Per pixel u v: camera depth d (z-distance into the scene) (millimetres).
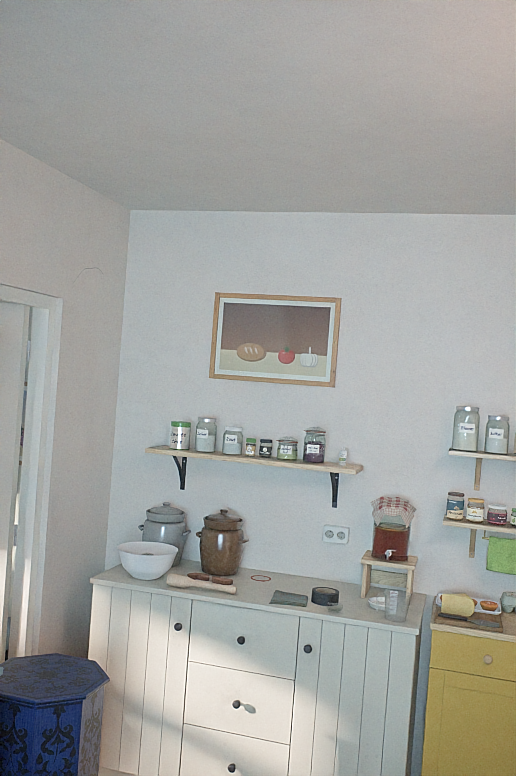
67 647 3594
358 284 3576
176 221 3824
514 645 2964
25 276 3033
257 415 3702
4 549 3288
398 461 3519
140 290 3873
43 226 3130
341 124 2384
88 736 2602
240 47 1883
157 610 3250
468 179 2888
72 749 2535
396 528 3323
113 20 1788
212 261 3771
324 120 2360
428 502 3481
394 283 3531
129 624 3288
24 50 1998
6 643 3626
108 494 3891
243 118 2396
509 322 3393
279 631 3106
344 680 3033
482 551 3416
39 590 3339
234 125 2469
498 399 3403
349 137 2503
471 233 3440
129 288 3890
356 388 3574
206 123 2470
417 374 3499
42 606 3347
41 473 3316
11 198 2904
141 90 2222
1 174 2833
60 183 3231
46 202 3138
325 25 1735
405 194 3178
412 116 2269
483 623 3013
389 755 2983
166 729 3234
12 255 2938
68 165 3115
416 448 3497
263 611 3125
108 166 3084
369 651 3007
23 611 3297
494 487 3404
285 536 3659
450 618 3061
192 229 3801
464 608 3110
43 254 3146
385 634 2991
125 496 3886
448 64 1892
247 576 3548
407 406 3510
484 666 2993
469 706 3014
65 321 3355
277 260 3682
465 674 3012
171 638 3232
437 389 3475
